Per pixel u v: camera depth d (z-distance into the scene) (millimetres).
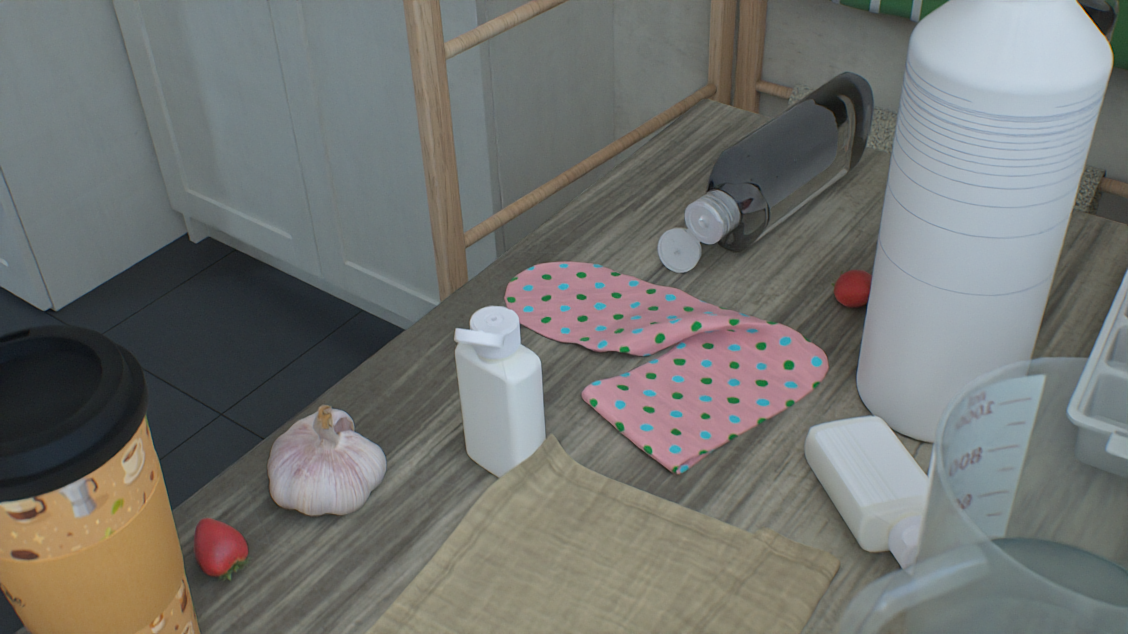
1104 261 731
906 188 542
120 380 425
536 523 577
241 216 2151
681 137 866
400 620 534
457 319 707
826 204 790
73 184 2128
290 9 1750
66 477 404
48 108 2035
